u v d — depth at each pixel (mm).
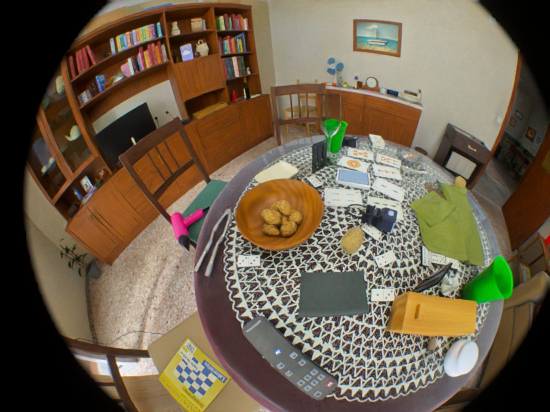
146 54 602
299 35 1522
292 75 2113
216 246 294
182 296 812
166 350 269
